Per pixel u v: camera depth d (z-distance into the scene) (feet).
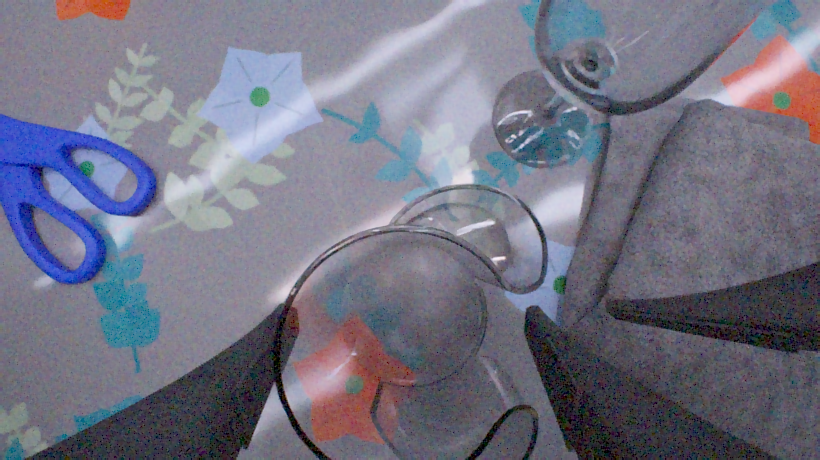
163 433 0.280
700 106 0.630
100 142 0.744
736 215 0.630
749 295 0.374
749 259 0.631
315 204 0.760
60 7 0.796
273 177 0.765
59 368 0.753
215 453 0.304
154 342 0.752
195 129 0.774
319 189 0.762
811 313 0.335
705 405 0.622
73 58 0.789
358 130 0.767
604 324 0.622
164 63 0.784
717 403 0.619
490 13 0.774
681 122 0.649
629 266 0.629
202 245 0.761
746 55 0.758
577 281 0.703
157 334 0.753
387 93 0.770
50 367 0.753
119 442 0.271
